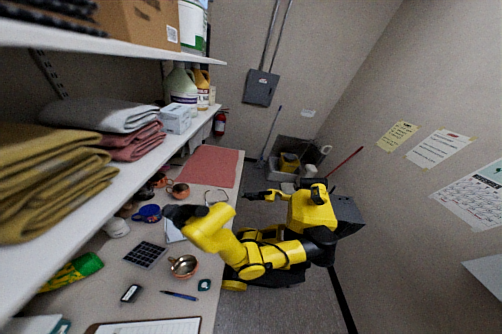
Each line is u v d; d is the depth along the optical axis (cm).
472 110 85.6
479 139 80.4
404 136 117.9
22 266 22.7
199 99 96.3
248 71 193.7
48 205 26.7
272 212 207.6
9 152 21.6
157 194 93.7
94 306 50.9
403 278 97.0
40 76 44.8
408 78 126.6
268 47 176.7
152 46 40.0
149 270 62.0
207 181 112.2
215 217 37.5
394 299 98.8
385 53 157.1
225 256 43.9
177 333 49.6
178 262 64.7
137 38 34.5
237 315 115.7
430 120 104.0
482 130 80.2
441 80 103.6
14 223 23.5
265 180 264.1
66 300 50.7
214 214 37.9
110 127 37.6
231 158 145.8
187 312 54.4
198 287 59.9
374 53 172.7
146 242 69.7
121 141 41.1
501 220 68.1
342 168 177.0
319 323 122.0
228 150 157.3
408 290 93.2
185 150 97.2
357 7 154.7
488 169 75.1
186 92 75.9
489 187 73.4
